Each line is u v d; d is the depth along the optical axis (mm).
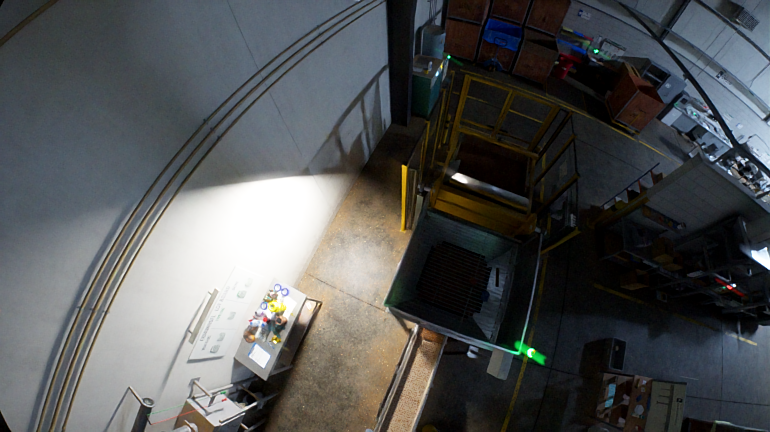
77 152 667
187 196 1513
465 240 3335
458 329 2654
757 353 2361
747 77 3371
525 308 2212
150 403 1081
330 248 4250
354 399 3079
